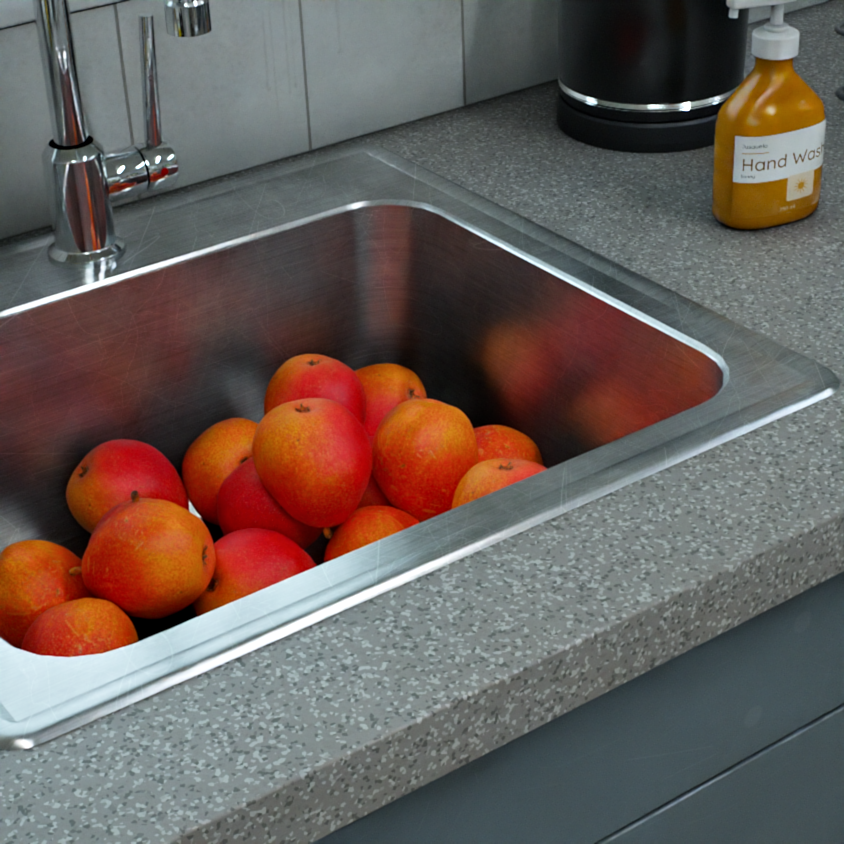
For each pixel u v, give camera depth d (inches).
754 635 39.30
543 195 51.46
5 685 32.59
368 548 35.99
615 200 50.95
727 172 48.11
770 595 36.28
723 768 40.66
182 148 52.39
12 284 47.41
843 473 37.92
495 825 36.54
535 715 33.34
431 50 56.29
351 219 51.30
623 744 38.04
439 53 56.53
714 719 39.68
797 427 39.64
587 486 37.57
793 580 36.55
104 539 41.89
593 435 47.38
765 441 39.17
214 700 32.13
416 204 51.19
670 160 53.38
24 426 47.39
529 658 32.84
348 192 51.96
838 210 49.75
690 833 40.92
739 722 40.31
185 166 52.69
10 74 48.33
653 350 44.43
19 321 46.29
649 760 38.83
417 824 35.07
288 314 51.14
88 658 33.21
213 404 50.66
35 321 46.56
